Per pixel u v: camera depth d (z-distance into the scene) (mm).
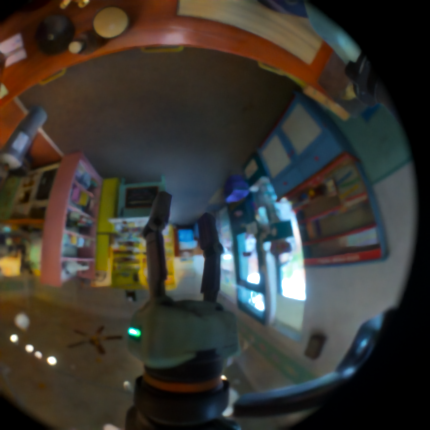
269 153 1258
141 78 757
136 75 727
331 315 525
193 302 57
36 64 97
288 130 894
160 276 66
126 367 1675
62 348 1735
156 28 103
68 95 744
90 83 709
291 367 634
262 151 1375
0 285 2749
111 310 4635
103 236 1799
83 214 1498
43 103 712
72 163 1359
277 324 1394
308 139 697
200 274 5246
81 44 72
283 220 1308
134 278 5134
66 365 1241
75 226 1693
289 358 762
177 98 954
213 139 1433
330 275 708
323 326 557
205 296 77
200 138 1424
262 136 1305
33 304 3447
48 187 1361
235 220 3013
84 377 1099
